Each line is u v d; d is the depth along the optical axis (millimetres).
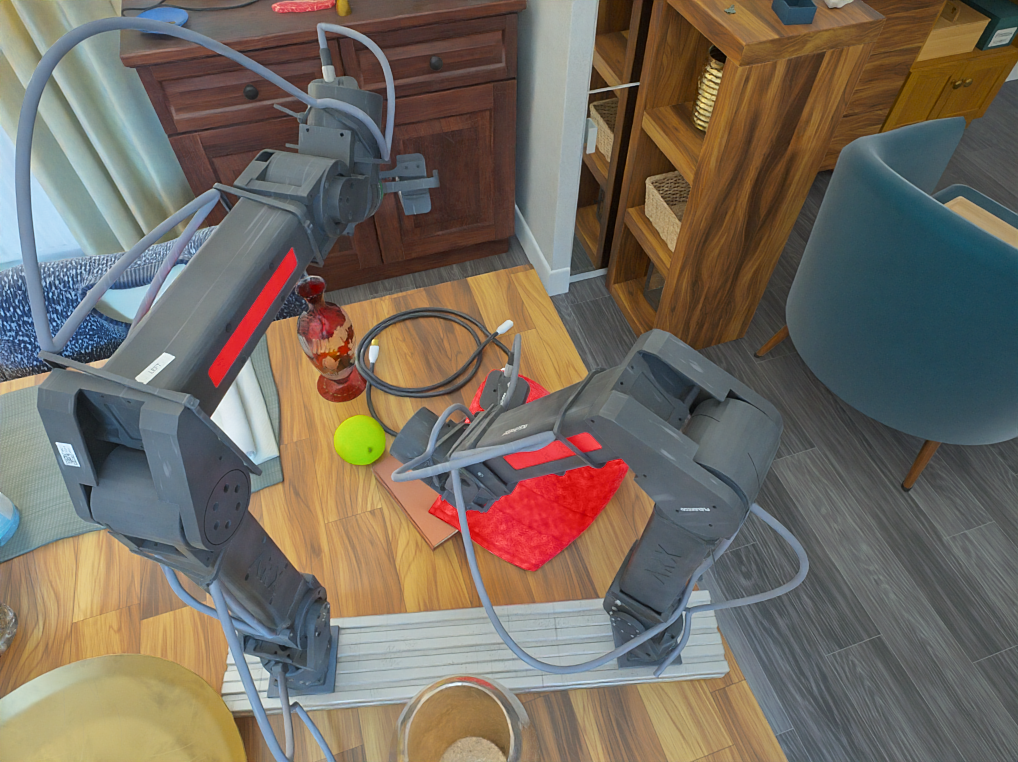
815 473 1757
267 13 1520
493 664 711
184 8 1500
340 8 1502
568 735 698
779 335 1907
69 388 358
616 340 2036
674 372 460
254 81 1545
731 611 1535
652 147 1735
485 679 516
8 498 835
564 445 483
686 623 672
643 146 1722
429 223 2030
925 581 1581
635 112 1677
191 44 1430
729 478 395
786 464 1773
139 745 681
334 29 593
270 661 651
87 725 687
